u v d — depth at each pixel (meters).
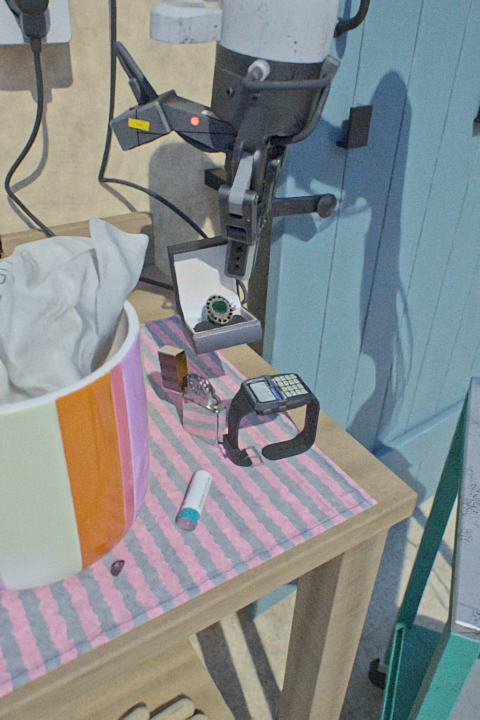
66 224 0.722
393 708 0.940
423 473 1.475
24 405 0.298
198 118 0.420
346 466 0.491
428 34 0.778
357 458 0.499
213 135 0.426
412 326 1.105
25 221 0.704
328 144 0.760
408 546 1.477
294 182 0.755
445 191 0.967
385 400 1.176
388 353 1.098
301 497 0.457
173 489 0.459
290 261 0.819
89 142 0.699
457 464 0.840
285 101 0.382
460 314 1.200
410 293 1.047
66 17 0.582
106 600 0.378
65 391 0.308
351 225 0.863
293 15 0.351
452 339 1.230
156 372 0.588
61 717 0.854
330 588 0.519
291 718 0.677
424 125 0.858
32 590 0.382
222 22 0.373
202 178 0.803
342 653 0.590
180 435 0.512
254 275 0.939
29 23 0.550
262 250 0.922
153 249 0.789
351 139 0.750
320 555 0.429
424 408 1.303
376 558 0.521
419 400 1.269
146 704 0.873
